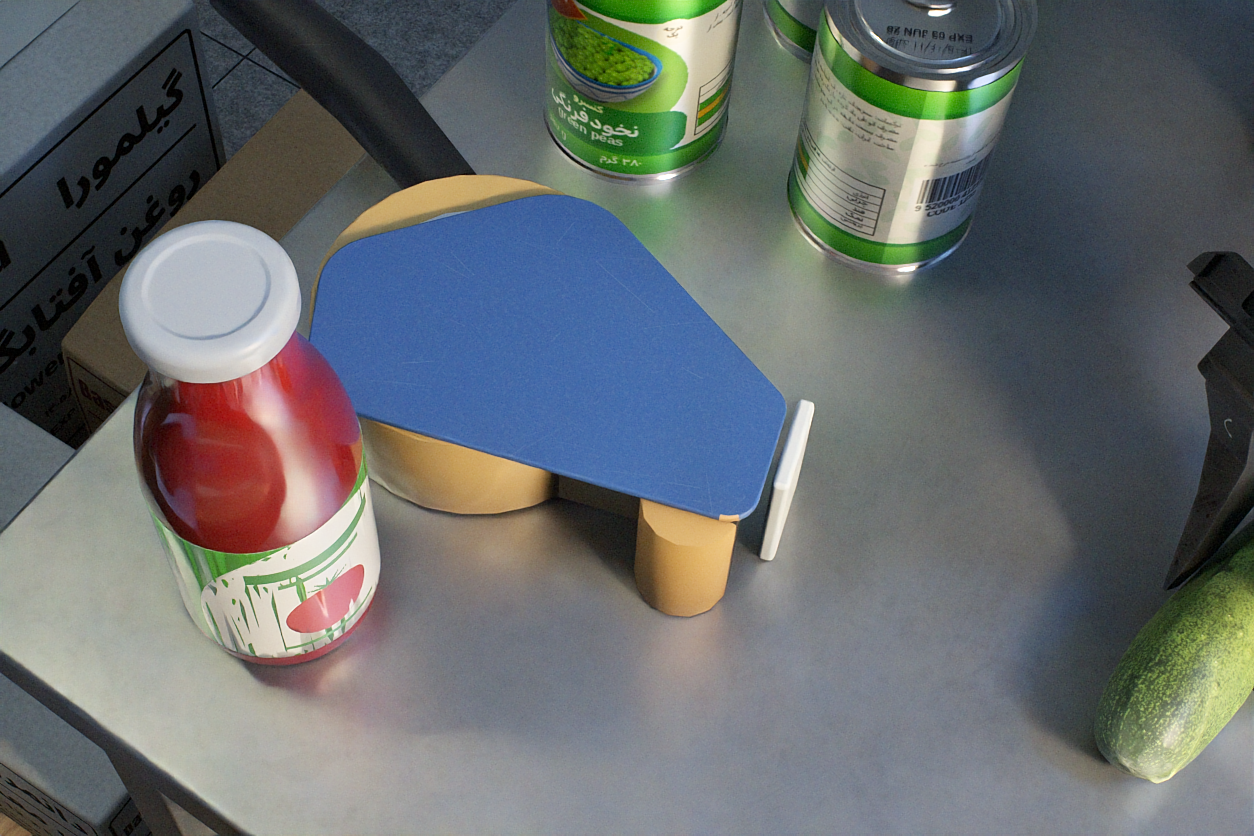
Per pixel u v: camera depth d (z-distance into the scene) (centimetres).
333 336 59.9
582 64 65.7
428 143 65.2
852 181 64.9
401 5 189.3
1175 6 76.8
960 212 66.7
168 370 45.3
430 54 185.9
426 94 72.4
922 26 61.0
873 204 65.3
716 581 59.4
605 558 62.0
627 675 59.9
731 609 61.2
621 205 69.9
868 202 65.3
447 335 60.1
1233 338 55.4
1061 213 70.6
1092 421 65.7
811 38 72.9
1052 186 71.3
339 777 57.6
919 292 68.3
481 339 60.0
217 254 46.5
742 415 58.8
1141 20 76.3
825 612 61.3
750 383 59.4
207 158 139.5
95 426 131.2
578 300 61.0
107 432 63.8
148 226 137.1
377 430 59.4
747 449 58.1
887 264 68.1
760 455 58.0
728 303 67.7
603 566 61.9
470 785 57.7
